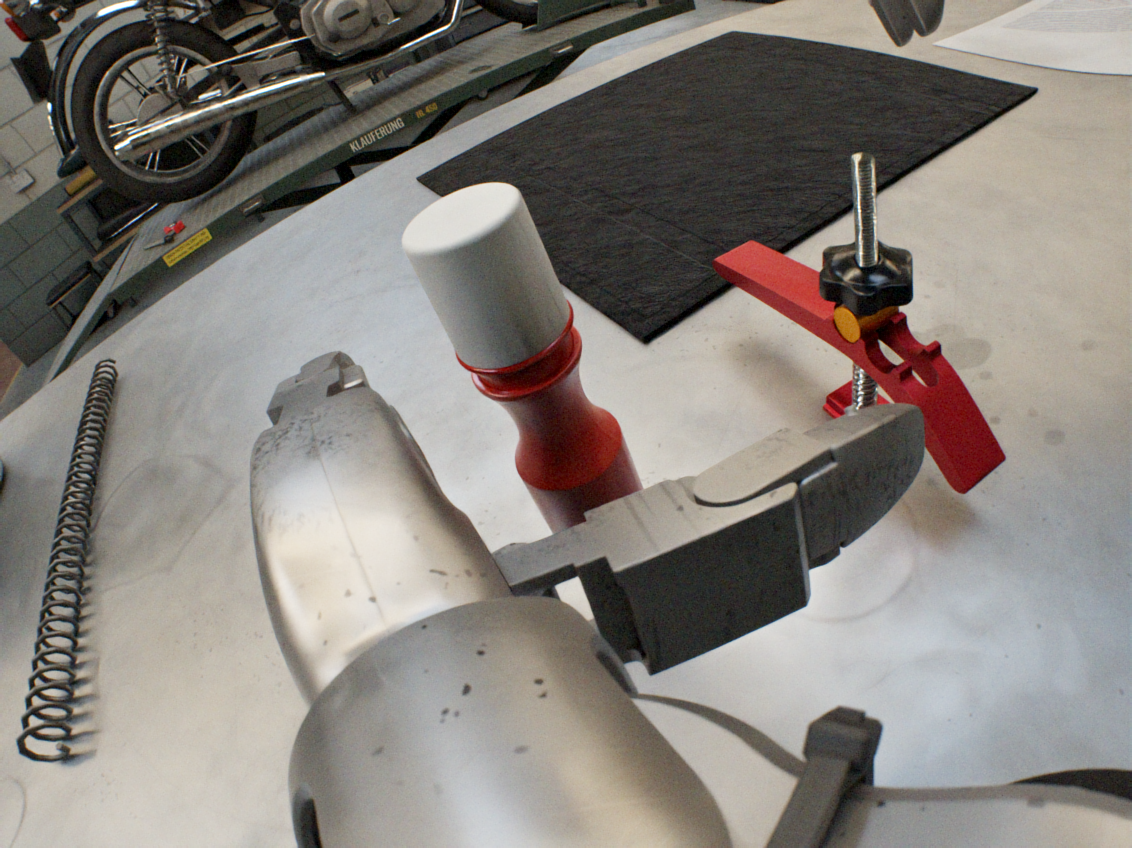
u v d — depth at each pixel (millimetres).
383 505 101
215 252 3527
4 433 593
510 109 669
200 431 414
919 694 172
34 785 248
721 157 431
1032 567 183
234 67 1664
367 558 94
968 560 195
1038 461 207
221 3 1582
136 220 3296
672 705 65
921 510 214
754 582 110
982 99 396
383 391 369
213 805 218
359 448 112
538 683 64
